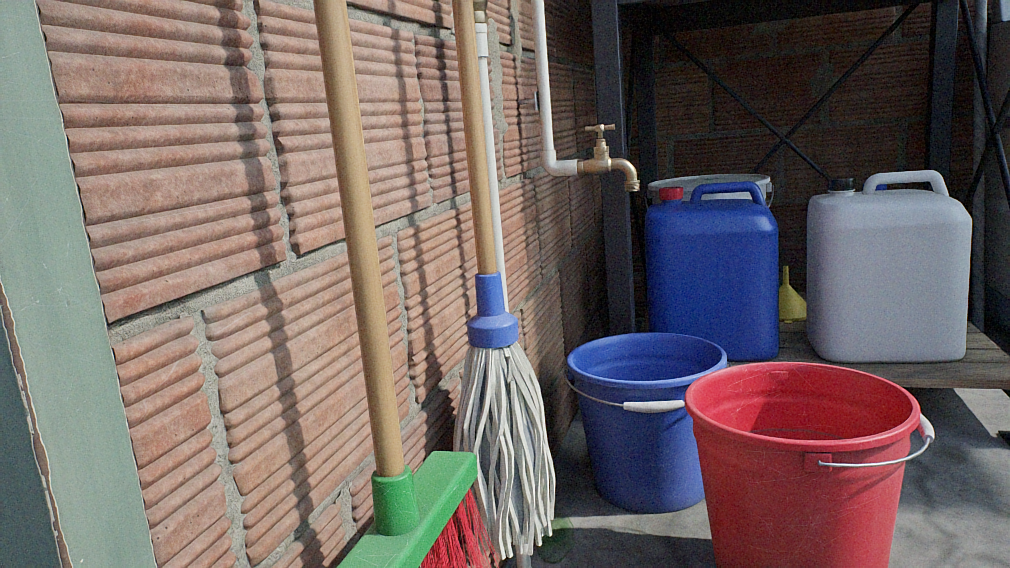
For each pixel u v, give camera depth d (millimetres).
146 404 463
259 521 575
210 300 532
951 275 1508
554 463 1521
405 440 832
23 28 232
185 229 501
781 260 2343
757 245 1591
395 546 588
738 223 1593
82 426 251
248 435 561
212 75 527
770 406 1159
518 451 860
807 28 2173
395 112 821
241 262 552
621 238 1541
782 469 910
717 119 2298
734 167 2319
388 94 800
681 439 1259
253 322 570
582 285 1874
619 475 1304
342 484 707
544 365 1469
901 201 1512
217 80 532
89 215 424
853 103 2186
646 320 2049
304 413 635
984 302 2092
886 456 906
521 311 1324
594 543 1231
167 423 478
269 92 603
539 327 1430
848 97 2185
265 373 581
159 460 474
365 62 755
